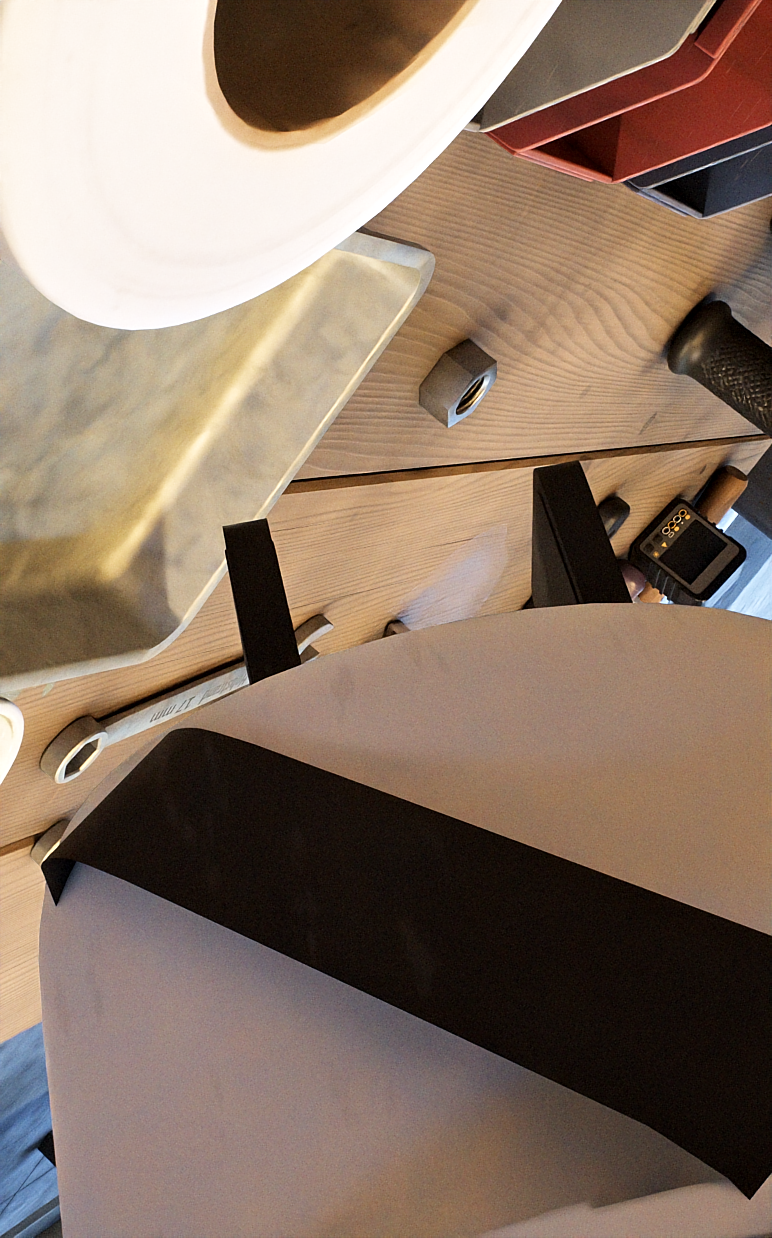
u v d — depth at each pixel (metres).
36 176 0.249
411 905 0.120
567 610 0.145
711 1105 0.102
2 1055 4.577
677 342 1.053
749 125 0.637
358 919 0.120
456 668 0.139
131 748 0.810
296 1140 0.120
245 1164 0.121
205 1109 0.125
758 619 0.150
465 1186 0.114
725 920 0.110
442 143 0.345
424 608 1.044
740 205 0.772
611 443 1.125
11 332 0.488
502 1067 0.119
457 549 1.012
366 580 0.916
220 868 0.128
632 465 1.214
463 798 0.131
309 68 0.310
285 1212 0.117
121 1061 0.132
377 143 0.322
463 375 0.773
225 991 0.129
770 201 1.027
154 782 0.138
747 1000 0.106
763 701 0.140
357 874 0.123
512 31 0.335
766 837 0.131
